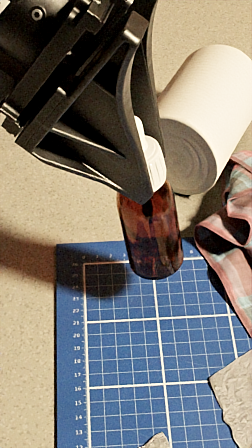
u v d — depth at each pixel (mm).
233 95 603
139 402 506
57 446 487
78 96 425
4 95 453
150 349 532
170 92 604
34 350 534
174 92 599
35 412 505
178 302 556
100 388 513
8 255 587
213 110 584
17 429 497
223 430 494
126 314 550
